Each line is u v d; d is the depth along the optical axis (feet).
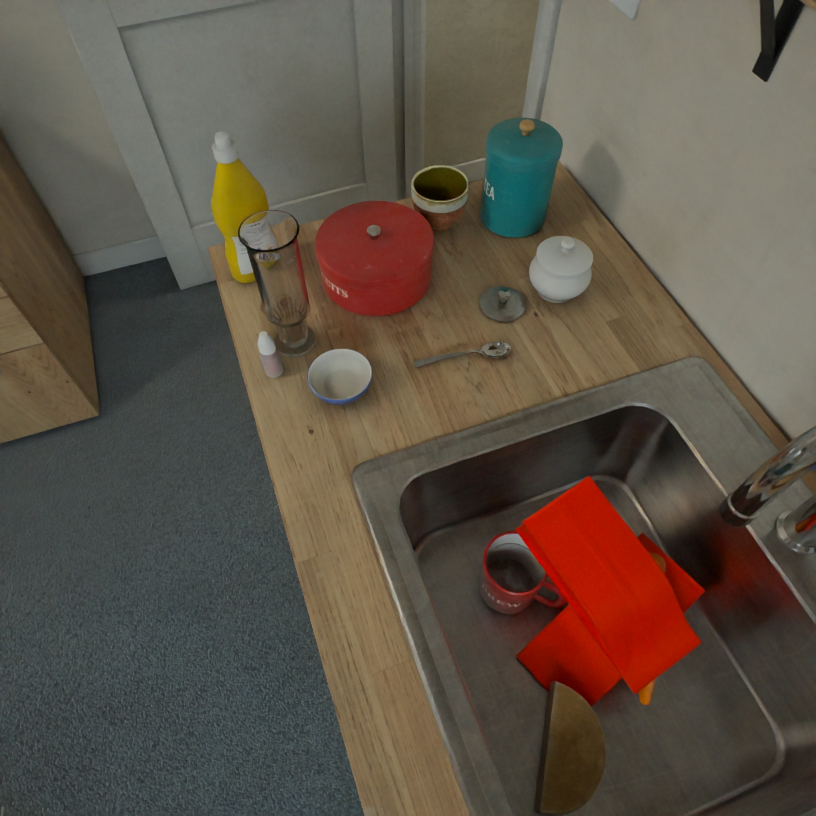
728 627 2.642
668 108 2.742
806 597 2.231
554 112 3.612
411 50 6.095
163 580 5.319
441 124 7.411
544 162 2.915
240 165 2.662
